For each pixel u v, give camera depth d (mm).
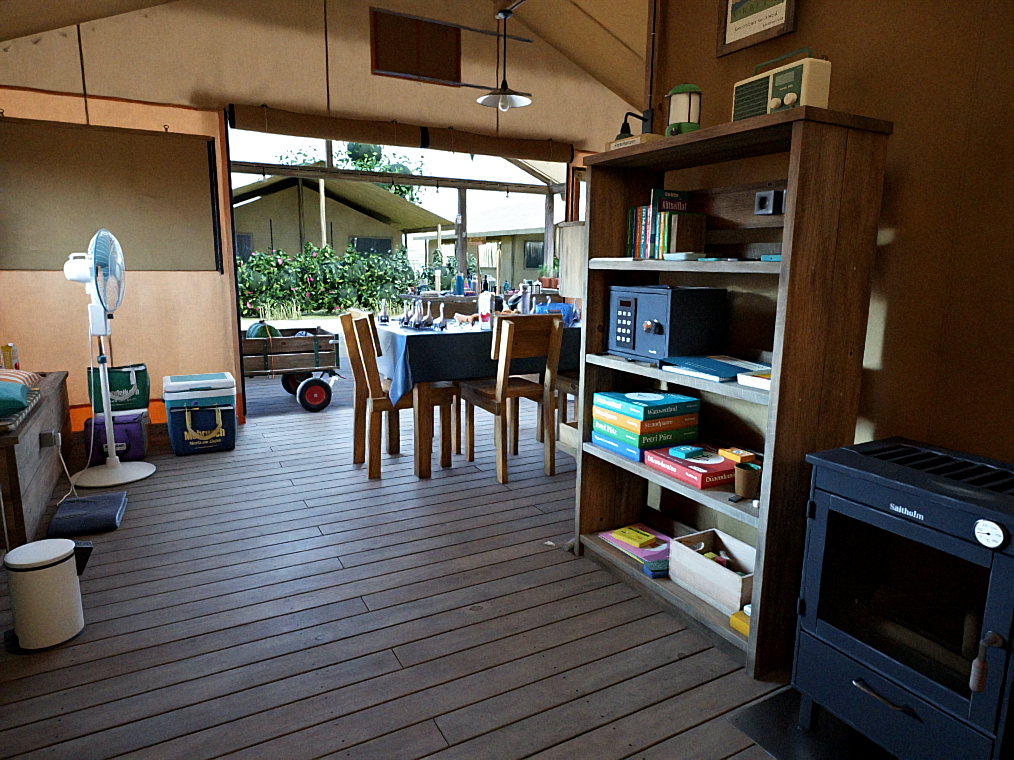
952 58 1583
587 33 4704
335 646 1899
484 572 2361
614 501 2553
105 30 3705
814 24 1886
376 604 2132
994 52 1494
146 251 3968
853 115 1574
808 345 1650
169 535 2643
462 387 3585
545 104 5131
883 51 1720
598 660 1846
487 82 4874
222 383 3895
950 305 1632
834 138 1569
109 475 3256
